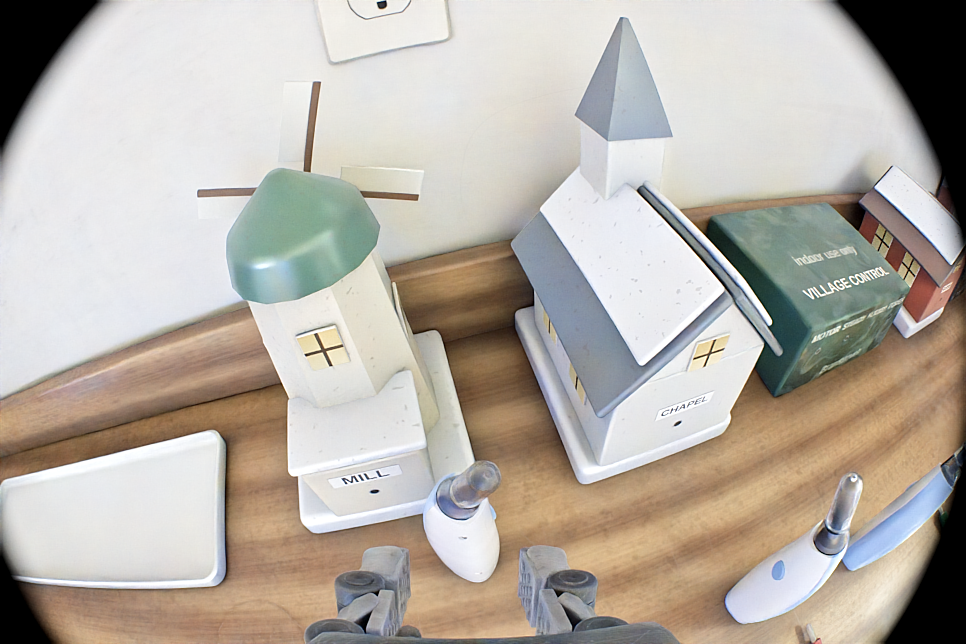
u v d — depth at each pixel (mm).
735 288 162
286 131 197
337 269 176
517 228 327
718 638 188
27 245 209
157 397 320
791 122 289
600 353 203
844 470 234
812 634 165
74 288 253
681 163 309
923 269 247
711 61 245
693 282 169
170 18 156
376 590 100
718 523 235
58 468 286
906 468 216
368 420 217
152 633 208
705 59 243
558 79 247
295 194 167
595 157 215
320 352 199
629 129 190
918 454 219
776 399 283
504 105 255
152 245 257
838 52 230
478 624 218
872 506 209
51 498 275
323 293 182
